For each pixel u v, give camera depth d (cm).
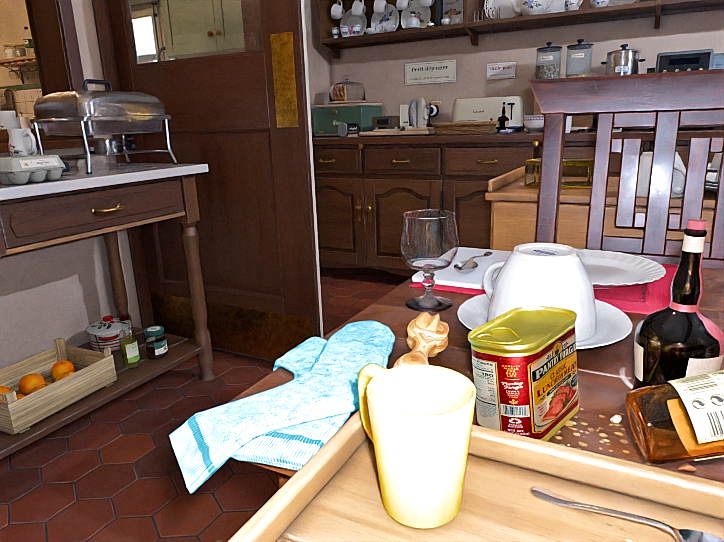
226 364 231.9
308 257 207.6
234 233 223.2
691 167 95.0
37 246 151.1
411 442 29.0
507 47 314.6
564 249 61.0
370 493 34.4
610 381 50.9
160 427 185.5
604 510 31.2
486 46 319.9
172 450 171.7
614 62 272.6
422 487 30.0
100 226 168.0
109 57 220.6
